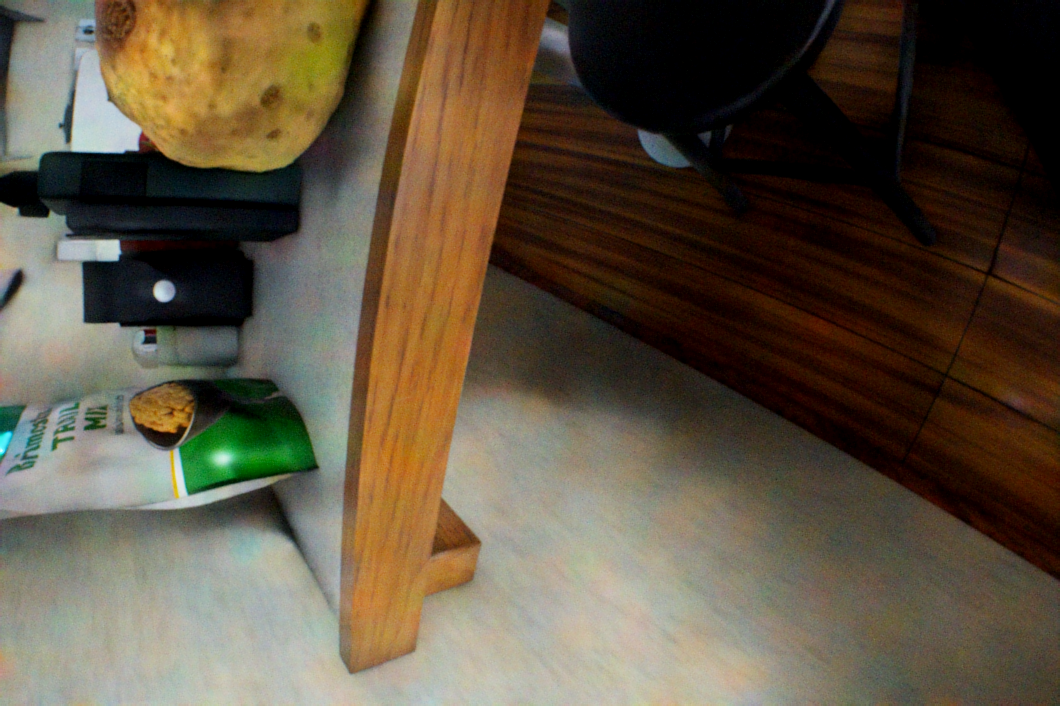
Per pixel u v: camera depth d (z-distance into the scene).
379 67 0.172
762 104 0.361
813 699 0.270
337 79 0.165
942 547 0.471
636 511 0.433
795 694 0.273
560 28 0.622
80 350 0.432
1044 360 0.499
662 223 0.948
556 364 0.714
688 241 0.909
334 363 0.217
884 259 0.656
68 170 0.169
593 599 0.326
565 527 0.392
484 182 0.164
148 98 0.139
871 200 0.659
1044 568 0.453
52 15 1.210
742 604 0.347
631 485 0.470
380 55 0.171
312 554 0.278
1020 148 0.489
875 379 0.682
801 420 0.717
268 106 0.154
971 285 0.566
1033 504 0.512
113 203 0.186
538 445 0.500
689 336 0.926
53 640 0.183
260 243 0.320
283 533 0.311
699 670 0.284
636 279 1.006
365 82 0.182
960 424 0.590
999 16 0.358
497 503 0.401
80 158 0.172
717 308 0.878
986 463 0.563
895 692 0.278
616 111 0.450
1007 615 0.369
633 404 0.647
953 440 0.598
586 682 0.263
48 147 1.419
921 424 0.637
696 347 0.917
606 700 0.254
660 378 0.762
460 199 0.161
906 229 0.626
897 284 0.646
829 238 0.716
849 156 0.444
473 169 0.159
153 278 0.286
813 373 0.756
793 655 0.305
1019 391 0.527
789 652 0.307
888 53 0.599
